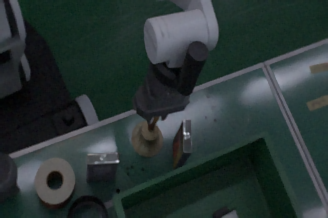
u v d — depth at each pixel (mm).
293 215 957
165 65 762
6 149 1613
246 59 2196
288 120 1168
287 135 1151
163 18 706
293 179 1107
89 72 2009
